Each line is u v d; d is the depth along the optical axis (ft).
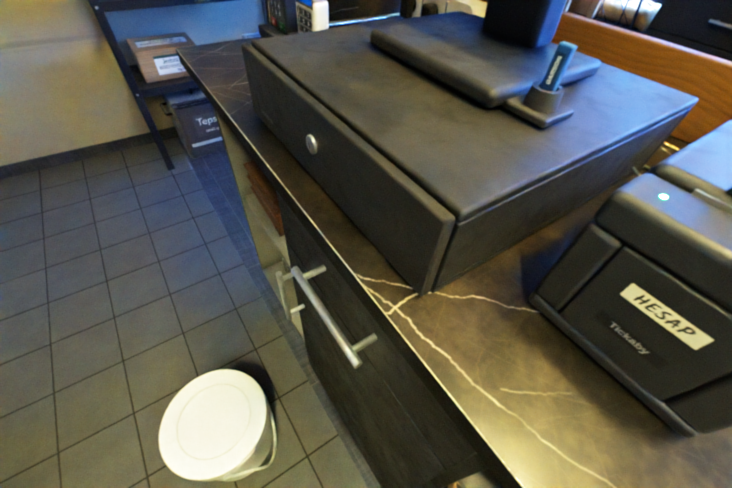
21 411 3.397
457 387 0.858
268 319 4.262
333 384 2.767
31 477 3.037
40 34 4.925
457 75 1.148
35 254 4.739
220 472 2.510
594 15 11.294
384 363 1.394
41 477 3.043
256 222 3.723
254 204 3.320
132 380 3.665
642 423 0.821
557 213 1.231
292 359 3.930
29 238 4.928
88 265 4.662
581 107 1.187
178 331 4.081
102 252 4.830
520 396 0.850
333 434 3.423
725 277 0.597
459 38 1.389
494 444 0.774
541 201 1.033
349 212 1.192
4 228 5.031
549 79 1.024
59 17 4.922
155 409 3.483
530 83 1.133
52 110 5.571
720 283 0.606
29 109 5.401
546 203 1.076
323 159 1.199
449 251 0.878
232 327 4.159
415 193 0.827
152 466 3.151
